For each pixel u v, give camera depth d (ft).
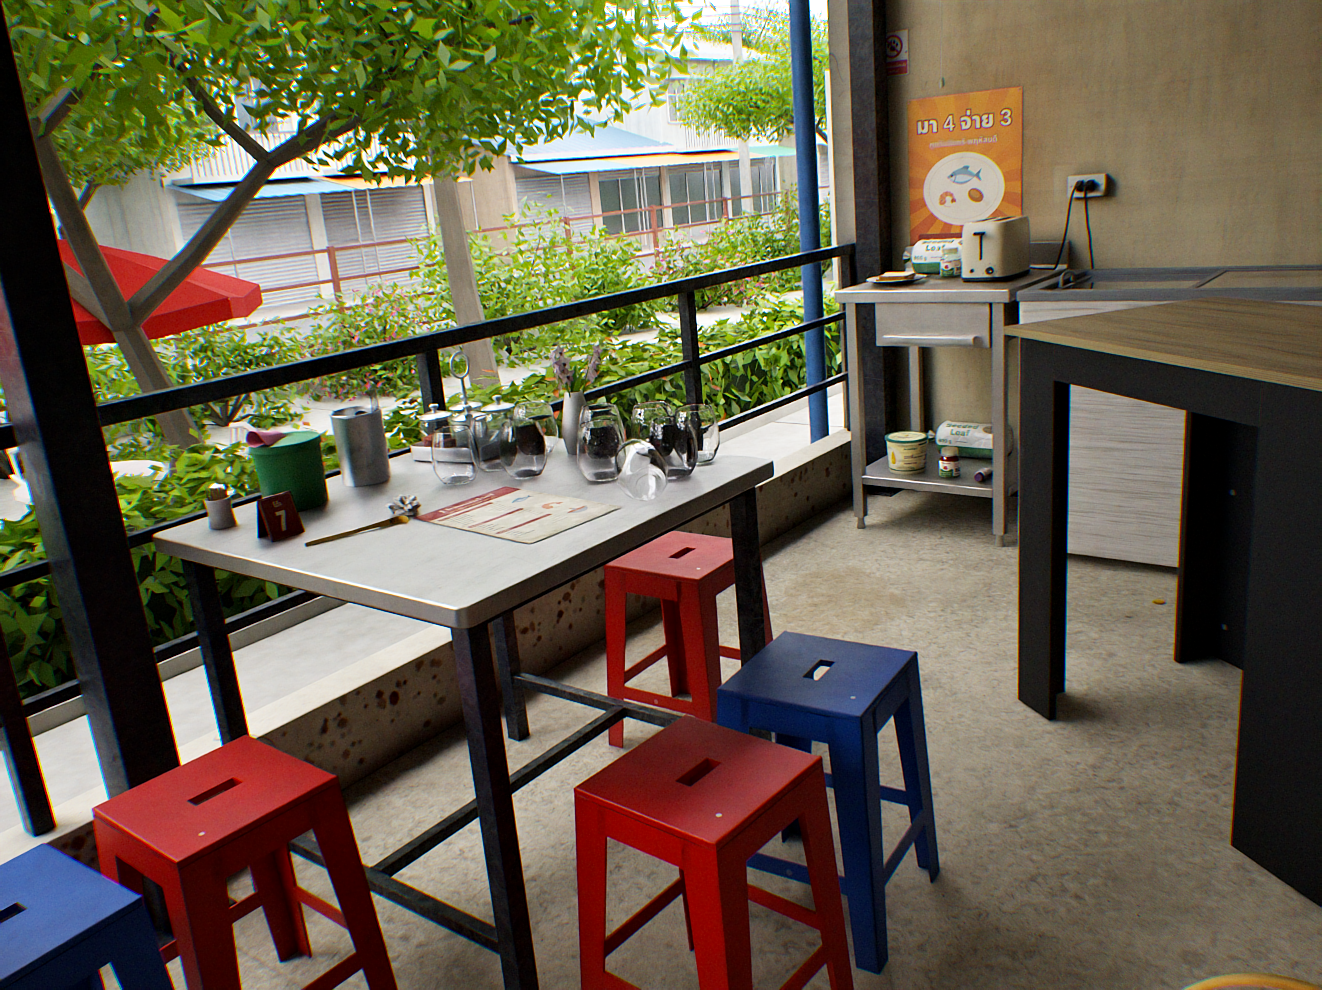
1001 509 11.791
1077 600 10.396
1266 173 11.055
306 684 10.106
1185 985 5.613
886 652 6.260
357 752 8.278
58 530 6.029
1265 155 11.018
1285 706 6.066
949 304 11.517
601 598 10.411
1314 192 10.855
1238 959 5.756
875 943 5.843
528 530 5.766
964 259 11.827
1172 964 5.762
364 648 10.802
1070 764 7.685
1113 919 6.131
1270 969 5.668
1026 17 12.002
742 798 4.940
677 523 5.977
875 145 12.987
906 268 13.542
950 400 13.761
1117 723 8.164
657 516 5.831
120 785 6.495
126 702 6.360
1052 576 7.947
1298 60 10.638
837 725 5.657
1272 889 6.256
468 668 5.021
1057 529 7.859
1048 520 7.858
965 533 12.470
